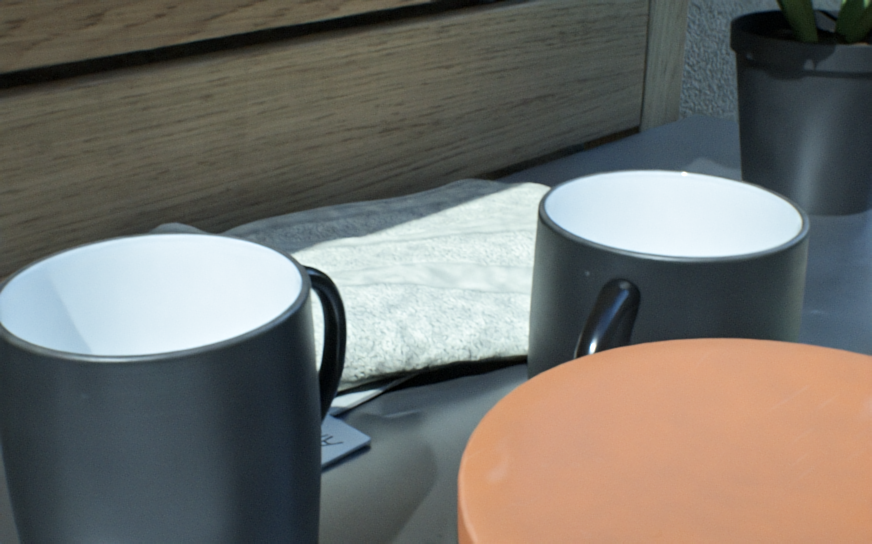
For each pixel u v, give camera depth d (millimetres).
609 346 309
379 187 638
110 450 268
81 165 504
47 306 319
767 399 244
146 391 263
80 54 490
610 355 260
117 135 513
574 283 335
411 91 635
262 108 566
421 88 640
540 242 351
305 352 294
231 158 561
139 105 516
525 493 212
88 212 513
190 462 272
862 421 236
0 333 273
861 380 251
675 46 807
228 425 274
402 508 381
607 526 202
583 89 746
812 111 616
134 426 266
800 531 201
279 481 290
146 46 511
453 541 364
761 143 646
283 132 579
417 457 410
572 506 208
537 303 356
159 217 540
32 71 545
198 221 557
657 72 800
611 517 204
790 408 241
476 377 466
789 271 329
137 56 583
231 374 271
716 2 950
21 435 278
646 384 250
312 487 308
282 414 286
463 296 478
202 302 342
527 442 227
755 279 321
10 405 278
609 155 752
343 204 580
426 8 717
